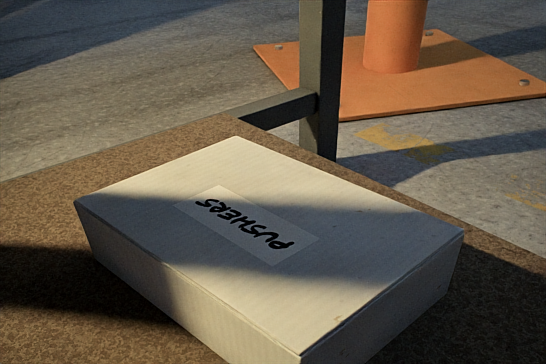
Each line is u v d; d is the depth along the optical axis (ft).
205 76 3.902
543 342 1.056
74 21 5.266
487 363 1.015
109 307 1.156
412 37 3.612
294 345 0.803
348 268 0.950
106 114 3.352
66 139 3.063
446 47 4.261
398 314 1.008
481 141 2.966
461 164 2.752
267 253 0.987
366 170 2.714
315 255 0.983
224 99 3.530
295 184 1.198
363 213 1.096
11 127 3.211
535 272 1.232
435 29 4.696
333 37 2.195
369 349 0.993
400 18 3.498
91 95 3.624
